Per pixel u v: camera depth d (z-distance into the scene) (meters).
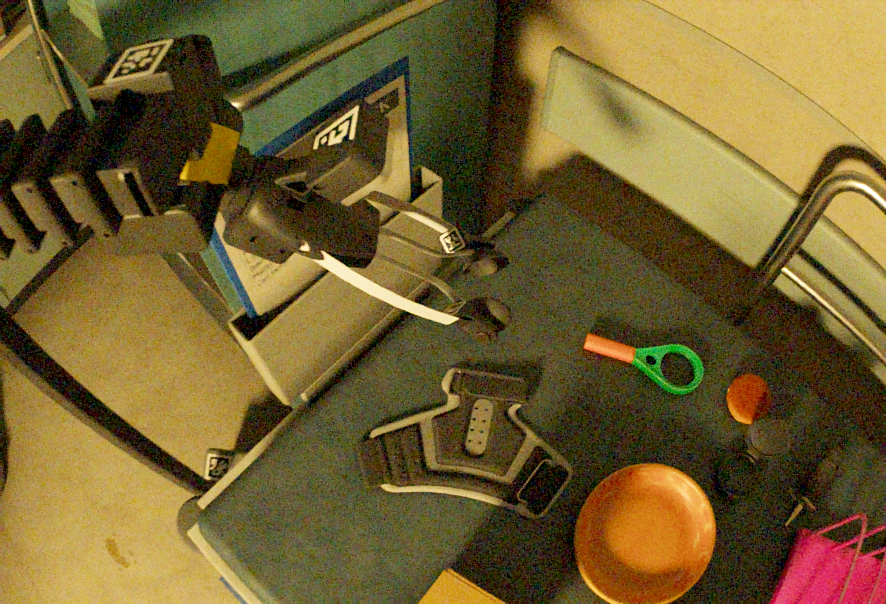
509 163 1.055
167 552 1.150
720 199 0.725
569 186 0.981
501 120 0.986
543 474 0.563
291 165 0.340
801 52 0.497
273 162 0.346
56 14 0.860
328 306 0.574
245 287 0.487
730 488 0.542
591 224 0.746
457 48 0.732
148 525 1.182
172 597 1.087
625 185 0.881
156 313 1.508
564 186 0.990
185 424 1.336
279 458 0.573
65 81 1.016
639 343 0.651
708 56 0.607
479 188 1.069
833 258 0.623
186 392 1.384
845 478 0.543
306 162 0.338
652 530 0.523
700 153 0.700
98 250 1.630
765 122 0.608
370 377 0.626
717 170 0.696
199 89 0.246
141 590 1.084
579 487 0.561
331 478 0.564
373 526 0.538
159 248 0.285
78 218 0.220
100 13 0.316
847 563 0.464
